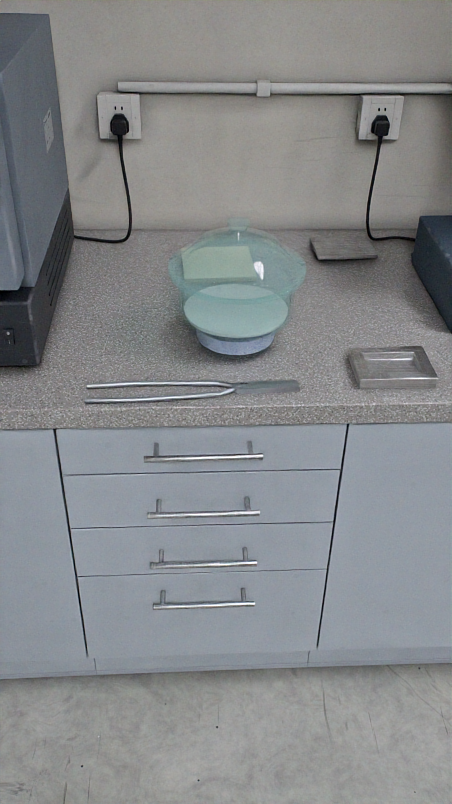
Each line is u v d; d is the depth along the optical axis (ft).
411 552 4.826
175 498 4.439
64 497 4.428
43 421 3.890
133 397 3.897
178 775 5.141
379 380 4.022
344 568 4.883
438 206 5.758
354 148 5.461
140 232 5.680
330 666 5.847
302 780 5.131
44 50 4.375
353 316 4.696
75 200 5.575
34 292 3.941
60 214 4.801
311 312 4.727
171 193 5.582
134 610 5.015
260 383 4.023
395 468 4.392
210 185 5.562
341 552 4.792
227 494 4.443
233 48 5.027
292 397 3.974
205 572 4.844
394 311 4.757
